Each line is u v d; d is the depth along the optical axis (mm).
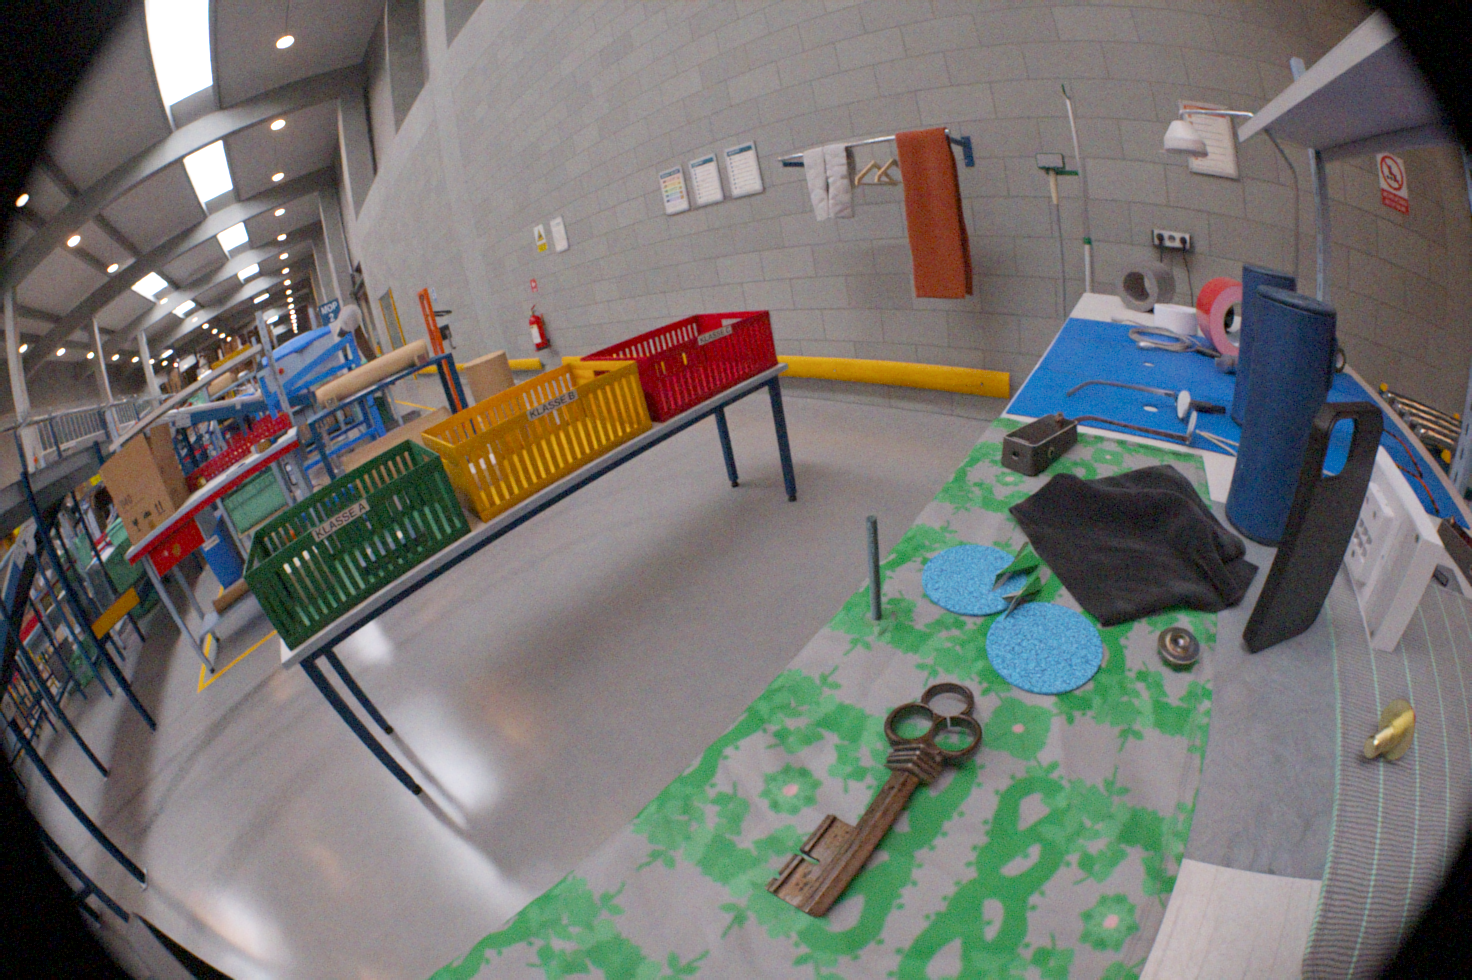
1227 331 735
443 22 3789
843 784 209
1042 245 1993
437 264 6672
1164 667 208
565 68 3175
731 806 207
